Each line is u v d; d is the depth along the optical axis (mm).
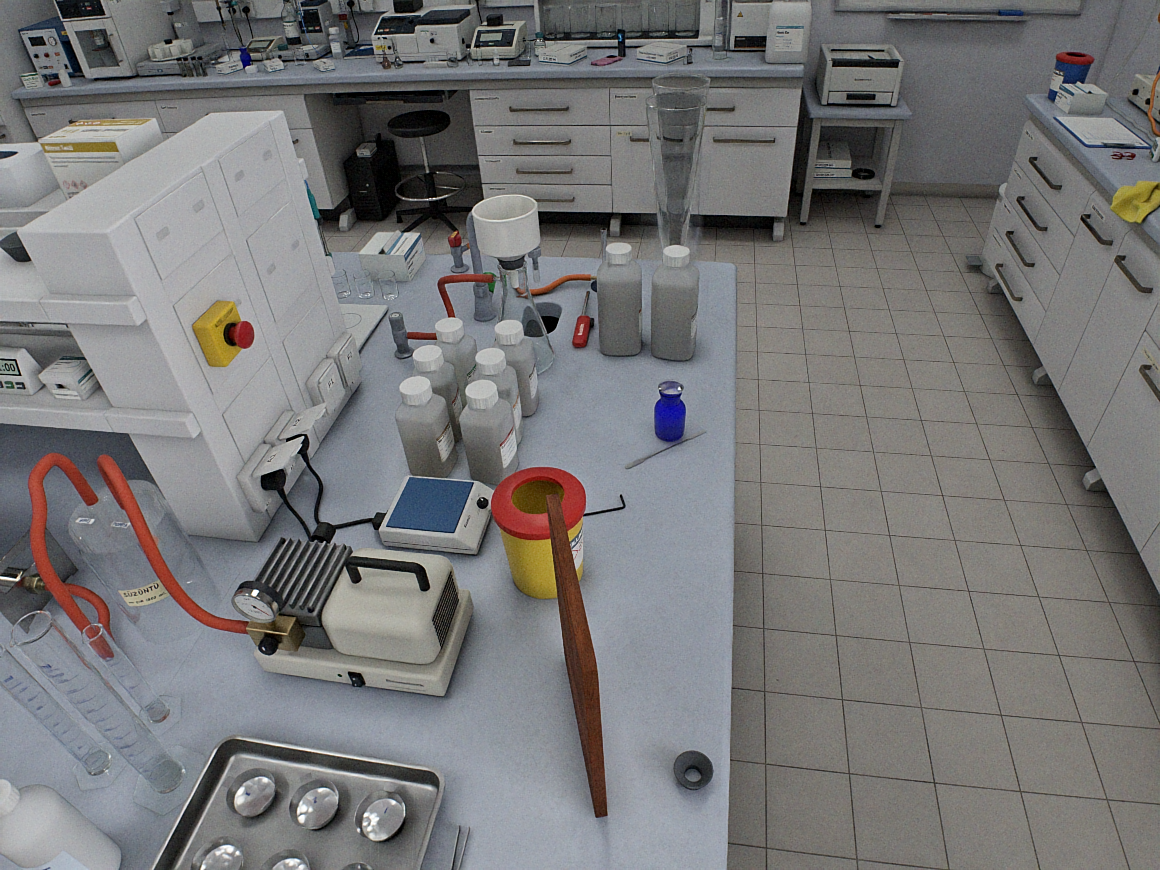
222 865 829
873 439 2665
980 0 3578
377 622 913
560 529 767
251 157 1130
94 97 3941
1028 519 2331
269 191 1189
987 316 3249
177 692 1012
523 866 821
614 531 1203
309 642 978
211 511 1188
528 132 3695
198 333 1028
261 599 870
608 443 1370
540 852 831
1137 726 1784
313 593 952
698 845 828
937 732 1815
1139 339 2065
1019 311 2923
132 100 3920
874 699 1895
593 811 864
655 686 986
